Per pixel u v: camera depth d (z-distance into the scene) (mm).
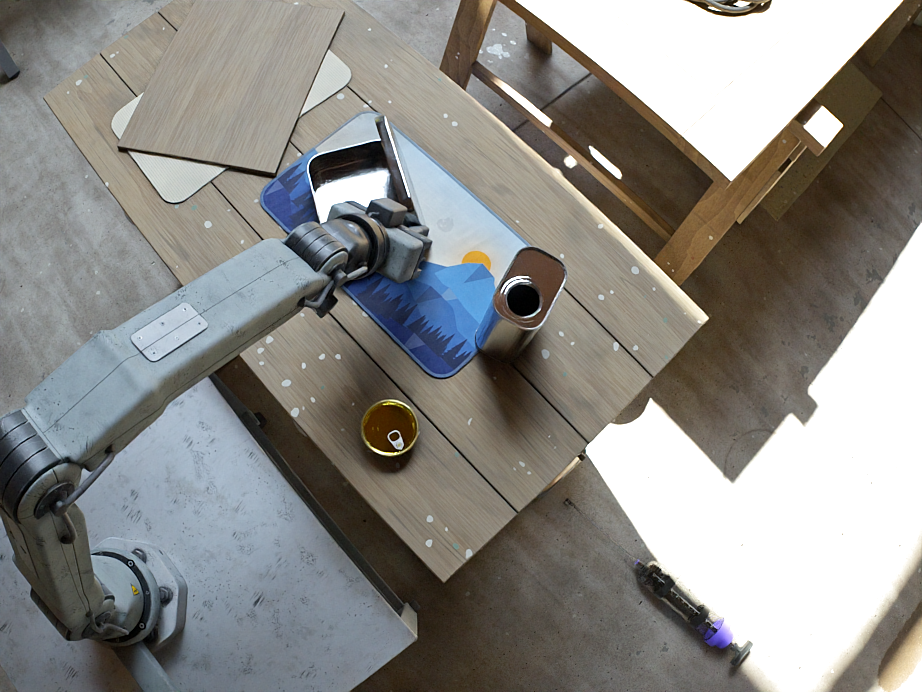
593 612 1608
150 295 1798
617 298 979
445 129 1048
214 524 998
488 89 2023
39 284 1796
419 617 1593
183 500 1006
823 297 1874
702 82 1194
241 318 607
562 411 929
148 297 1796
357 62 1082
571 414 929
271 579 979
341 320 954
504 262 985
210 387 1058
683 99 1167
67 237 1841
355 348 944
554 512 1677
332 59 1079
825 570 1644
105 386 522
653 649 1582
